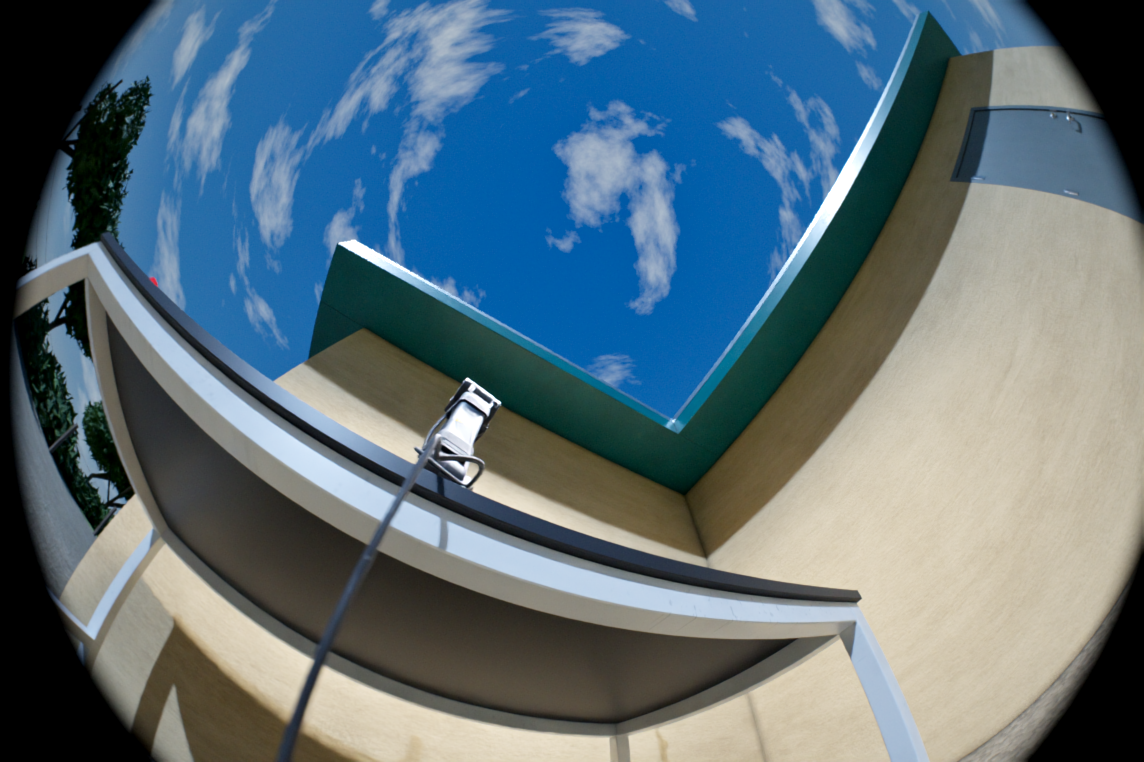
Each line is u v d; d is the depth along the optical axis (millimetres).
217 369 192
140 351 136
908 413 1208
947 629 536
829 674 867
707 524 2205
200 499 276
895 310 1486
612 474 2312
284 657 463
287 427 211
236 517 281
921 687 467
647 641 361
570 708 531
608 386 2368
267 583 355
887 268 1626
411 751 458
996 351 787
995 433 709
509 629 339
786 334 2080
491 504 267
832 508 1402
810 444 1751
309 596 348
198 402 162
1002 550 485
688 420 2339
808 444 1766
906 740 124
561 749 661
